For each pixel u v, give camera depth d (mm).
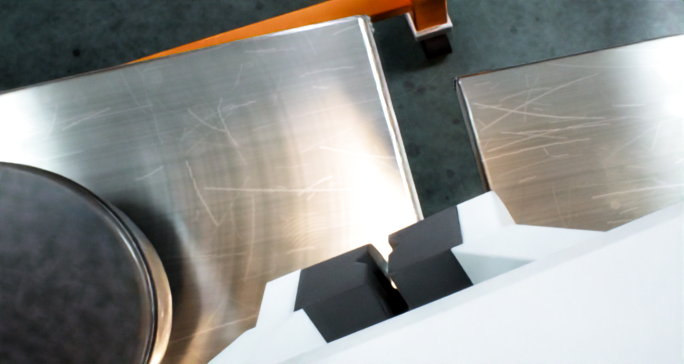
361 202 415
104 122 425
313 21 1032
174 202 421
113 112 425
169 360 416
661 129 585
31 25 1268
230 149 420
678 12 1207
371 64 419
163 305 372
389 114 417
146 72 426
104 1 1263
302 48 421
